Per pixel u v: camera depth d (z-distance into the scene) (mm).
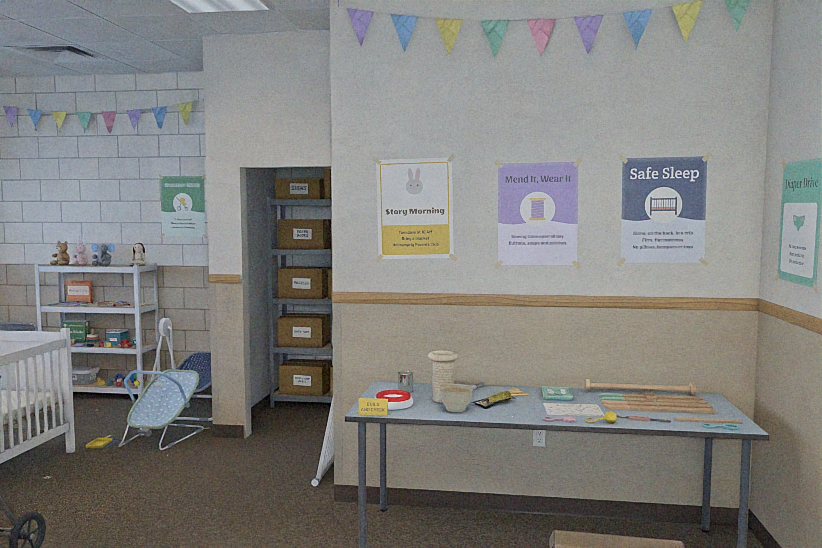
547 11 3642
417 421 3204
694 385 3608
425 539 3581
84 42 5197
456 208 3805
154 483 4335
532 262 3771
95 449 4969
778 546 3326
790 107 3254
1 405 4230
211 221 5089
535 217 3746
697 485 3753
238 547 3497
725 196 3598
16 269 6681
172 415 5155
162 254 6450
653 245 3671
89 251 6553
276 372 6301
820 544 2892
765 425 3512
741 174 3577
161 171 6376
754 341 3643
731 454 3713
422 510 3933
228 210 5062
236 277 5093
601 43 3618
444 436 3933
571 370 3795
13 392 4834
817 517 2922
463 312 3852
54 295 6648
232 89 4975
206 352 6240
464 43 3718
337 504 4015
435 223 3828
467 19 3664
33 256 6641
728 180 3589
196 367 6130
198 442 5117
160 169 6376
